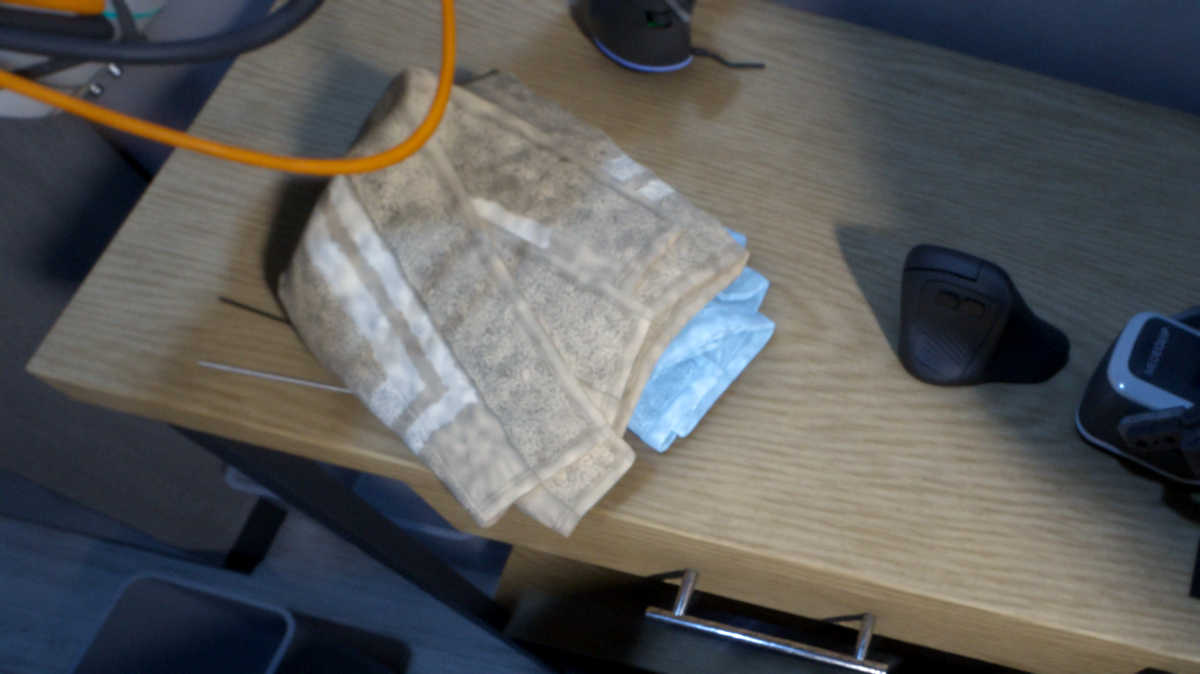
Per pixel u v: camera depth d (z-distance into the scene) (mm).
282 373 368
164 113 718
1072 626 370
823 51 468
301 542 1105
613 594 880
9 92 243
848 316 411
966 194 445
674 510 367
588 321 319
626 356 326
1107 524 389
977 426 398
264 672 1004
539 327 315
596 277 322
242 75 419
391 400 336
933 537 377
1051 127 468
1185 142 475
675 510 367
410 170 313
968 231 437
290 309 339
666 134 436
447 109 326
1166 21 452
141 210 387
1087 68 488
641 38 422
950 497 384
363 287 326
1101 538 386
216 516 984
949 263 351
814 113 452
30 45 189
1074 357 418
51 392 756
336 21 437
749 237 420
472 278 316
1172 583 382
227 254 385
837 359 402
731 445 381
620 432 349
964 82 472
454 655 1079
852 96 459
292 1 220
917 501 382
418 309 325
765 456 381
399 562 627
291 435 360
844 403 394
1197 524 394
